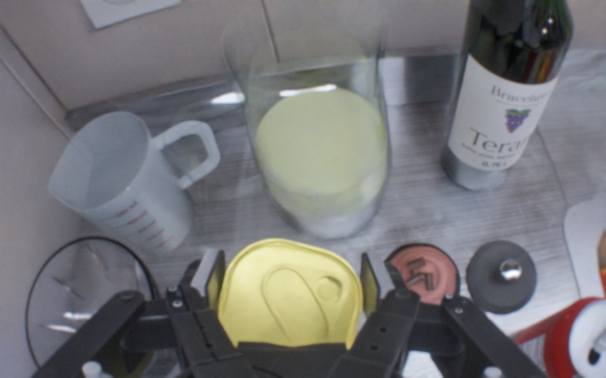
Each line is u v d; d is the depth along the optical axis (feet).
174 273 1.199
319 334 0.542
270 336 0.535
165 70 1.235
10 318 0.897
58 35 1.027
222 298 0.539
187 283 0.495
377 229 1.182
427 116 1.346
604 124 1.236
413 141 1.306
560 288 1.006
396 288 0.463
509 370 0.303
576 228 1.071
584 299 0.690
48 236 1.157
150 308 0.431
